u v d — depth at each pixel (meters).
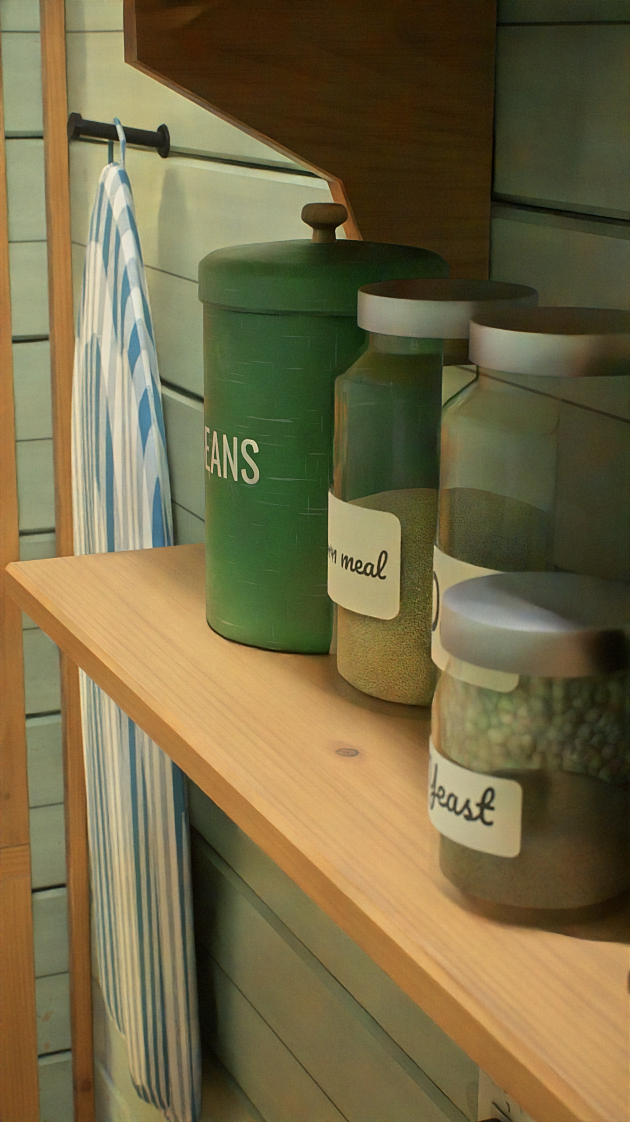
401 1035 1.195
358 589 0.779
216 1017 1.527
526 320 0.690
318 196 1.182
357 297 0.825
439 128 0.957
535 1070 0.522
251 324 0.838
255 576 0.867
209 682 0.832
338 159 0.939
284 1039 1.388
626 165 0.865
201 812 1.511
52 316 1.693
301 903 1.330
